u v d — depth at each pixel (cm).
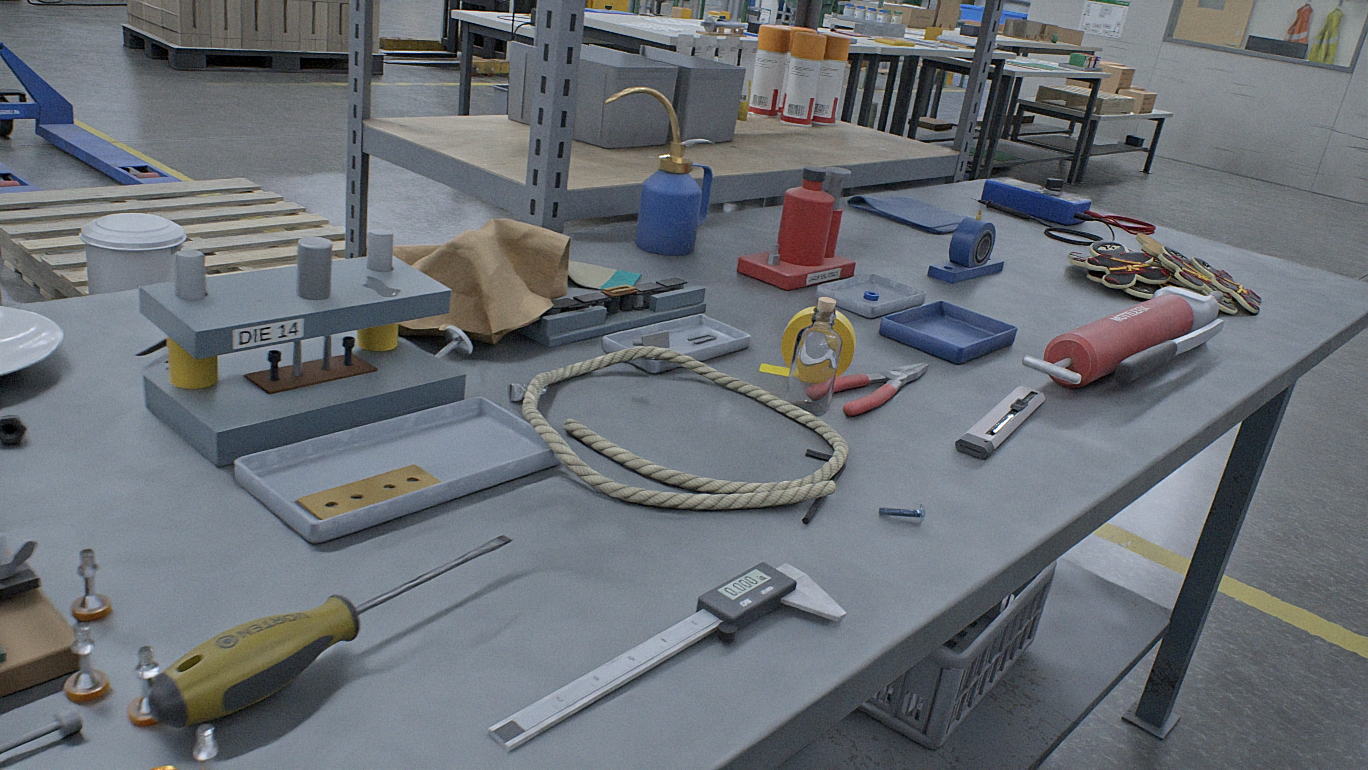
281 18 752.4
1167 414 105.4
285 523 66.2
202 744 44.4
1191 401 109.9
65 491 66.1
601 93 163.5
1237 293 146.6
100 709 49.6
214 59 771.8
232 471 71.0
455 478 71.0
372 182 510.9
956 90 1323.7
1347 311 155.3
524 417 84.8
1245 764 199.6
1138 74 1005.3
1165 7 978.3
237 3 728.4
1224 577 265.5
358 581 61.7
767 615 64.2
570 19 127.8
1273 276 170.1
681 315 111.9
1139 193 790.9
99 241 262.4
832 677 59.5
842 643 62.6
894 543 74.3
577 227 486.2
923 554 73.4
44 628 51.8
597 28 451.0
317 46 776.9
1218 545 191.2
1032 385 107.7
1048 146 809.8
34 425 73.0
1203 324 126.0
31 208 404.8
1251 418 183.4
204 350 70.3
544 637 59.3
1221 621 245.9
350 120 160.5
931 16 769.7
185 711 47.5
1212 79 963.8
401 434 78.5
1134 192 791.9
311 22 767.6
